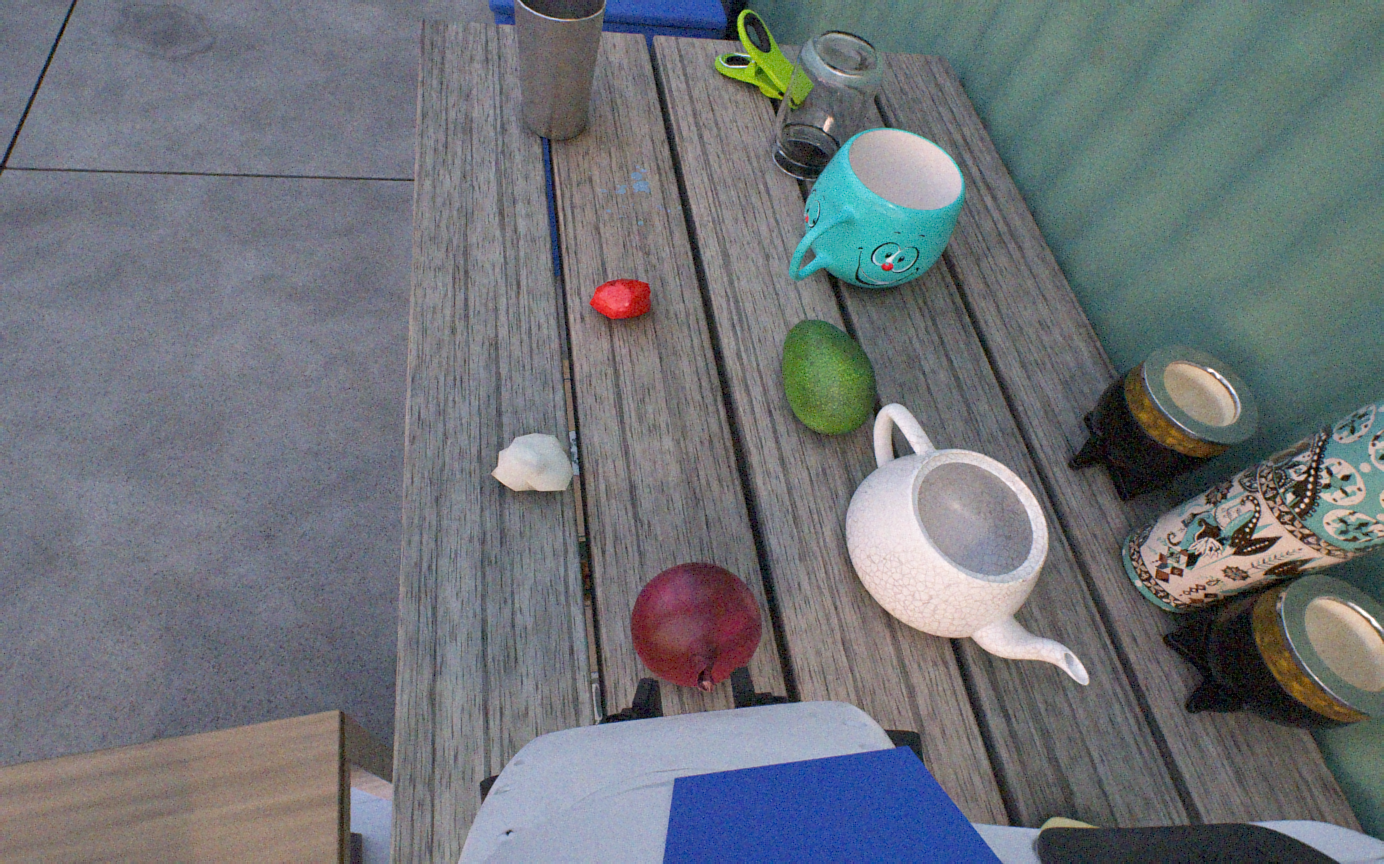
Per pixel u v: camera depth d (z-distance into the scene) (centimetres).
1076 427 62.0
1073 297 70.3
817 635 49.1
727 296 63.3
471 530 49.0
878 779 8.4
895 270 60.3
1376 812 50.0
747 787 8.7
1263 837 8.5
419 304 57.8
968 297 68.3
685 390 57.6
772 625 51.6
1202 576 49.6
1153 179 63.7
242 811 51.0
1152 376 52.2
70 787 50.2
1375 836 49.6
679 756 16.1
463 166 66.3
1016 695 49.1
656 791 9.2
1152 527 53.5
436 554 47.8
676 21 113.1
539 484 48.4
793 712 19.3
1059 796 46.2
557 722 43.8
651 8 112.3
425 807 40.5
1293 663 42.9
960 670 50.9
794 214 70.0
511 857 8.7
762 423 57.1
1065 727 48.5
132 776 51.0
